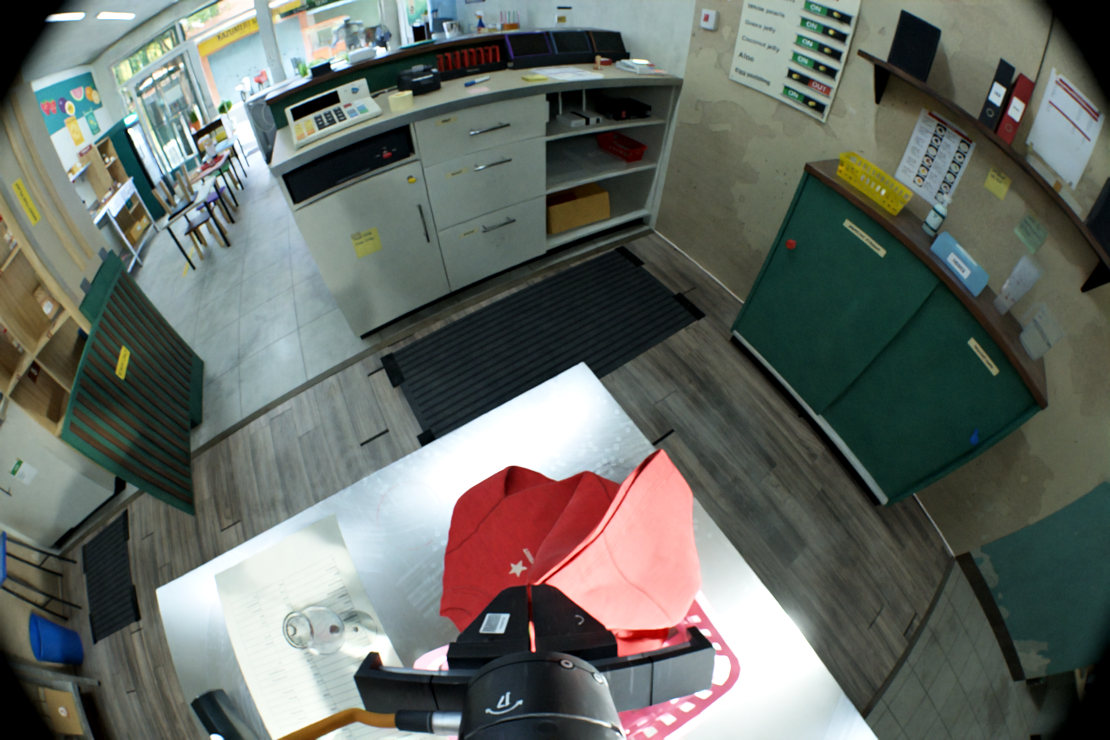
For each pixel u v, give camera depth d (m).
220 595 0.275
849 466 1.229
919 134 0.627
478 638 0.146
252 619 0.269
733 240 1.616
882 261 0.796
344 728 0.220
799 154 1.084
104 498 0.895
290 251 2.021
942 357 0.723
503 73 1.213
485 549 0.319
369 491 0.369
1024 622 0.469
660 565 0.273
